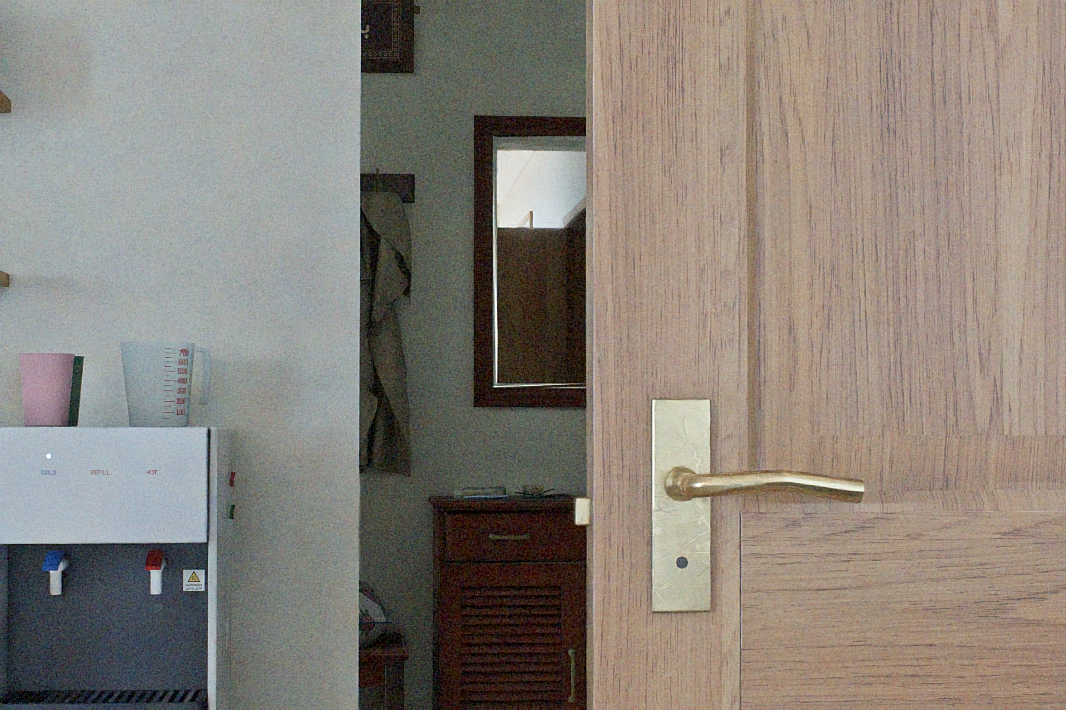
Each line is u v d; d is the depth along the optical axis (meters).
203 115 3.072
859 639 1.371
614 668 1.354
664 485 1.356
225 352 3.061
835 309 1.382
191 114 3.071
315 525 3.064
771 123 1.390
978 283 1.393
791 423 1.380
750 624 1.364
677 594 1.355
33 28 3.053
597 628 1.354
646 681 1.356
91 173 3.053
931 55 1.396
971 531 1.381
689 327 1.368
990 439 1.390
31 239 3.040
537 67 5.753
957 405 1.388
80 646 2.756
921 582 1.377
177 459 2.656
